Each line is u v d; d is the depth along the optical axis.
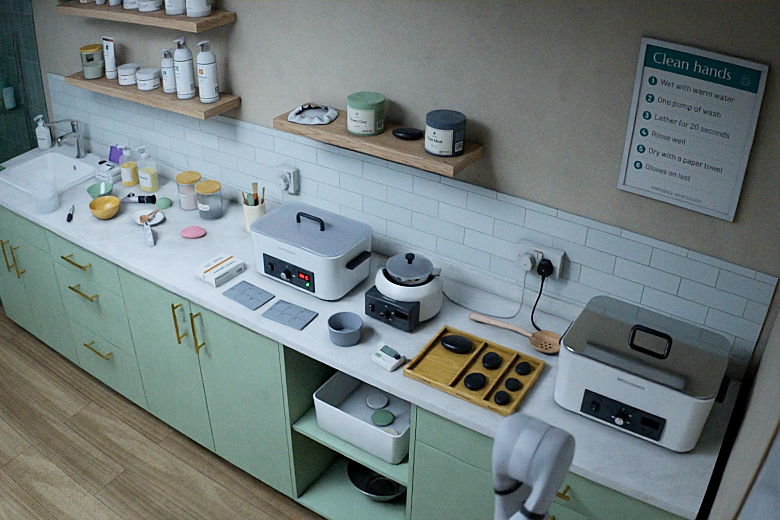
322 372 2.484
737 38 1.626
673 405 1.695
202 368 2.559
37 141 3.646
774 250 1.802
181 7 2.450
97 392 3.218
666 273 2.009
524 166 2.129
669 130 1.819
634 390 1.742
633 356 1.779
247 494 2.755
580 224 2.099
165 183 3.053
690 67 1.714
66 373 3.320
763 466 0.772
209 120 2.792
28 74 3.429
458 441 1.971
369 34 2.221
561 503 1.858
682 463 1.738
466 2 1.994
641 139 1.874
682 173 1.849
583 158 2.011
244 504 2.712
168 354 2.657
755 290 1.872
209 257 2.544
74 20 3.031
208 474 2.834
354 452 2.314
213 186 2.735
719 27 1.640
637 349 1.803
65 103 3.332
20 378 3.267
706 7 1.636
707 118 1.746
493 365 2.034
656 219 1.964
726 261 1.890
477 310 2.285
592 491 1.778
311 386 2.448
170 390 2.778
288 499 2.743
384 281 2.206
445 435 1.990
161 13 2.487
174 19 2.394
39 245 2.917
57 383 3.254
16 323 3.640
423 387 1.987
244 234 2.687
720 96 1.702
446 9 2.038
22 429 2.977
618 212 2.022
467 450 1.967
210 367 2.524
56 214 2.808
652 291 2.059
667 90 1.775
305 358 2.360
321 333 2.186
